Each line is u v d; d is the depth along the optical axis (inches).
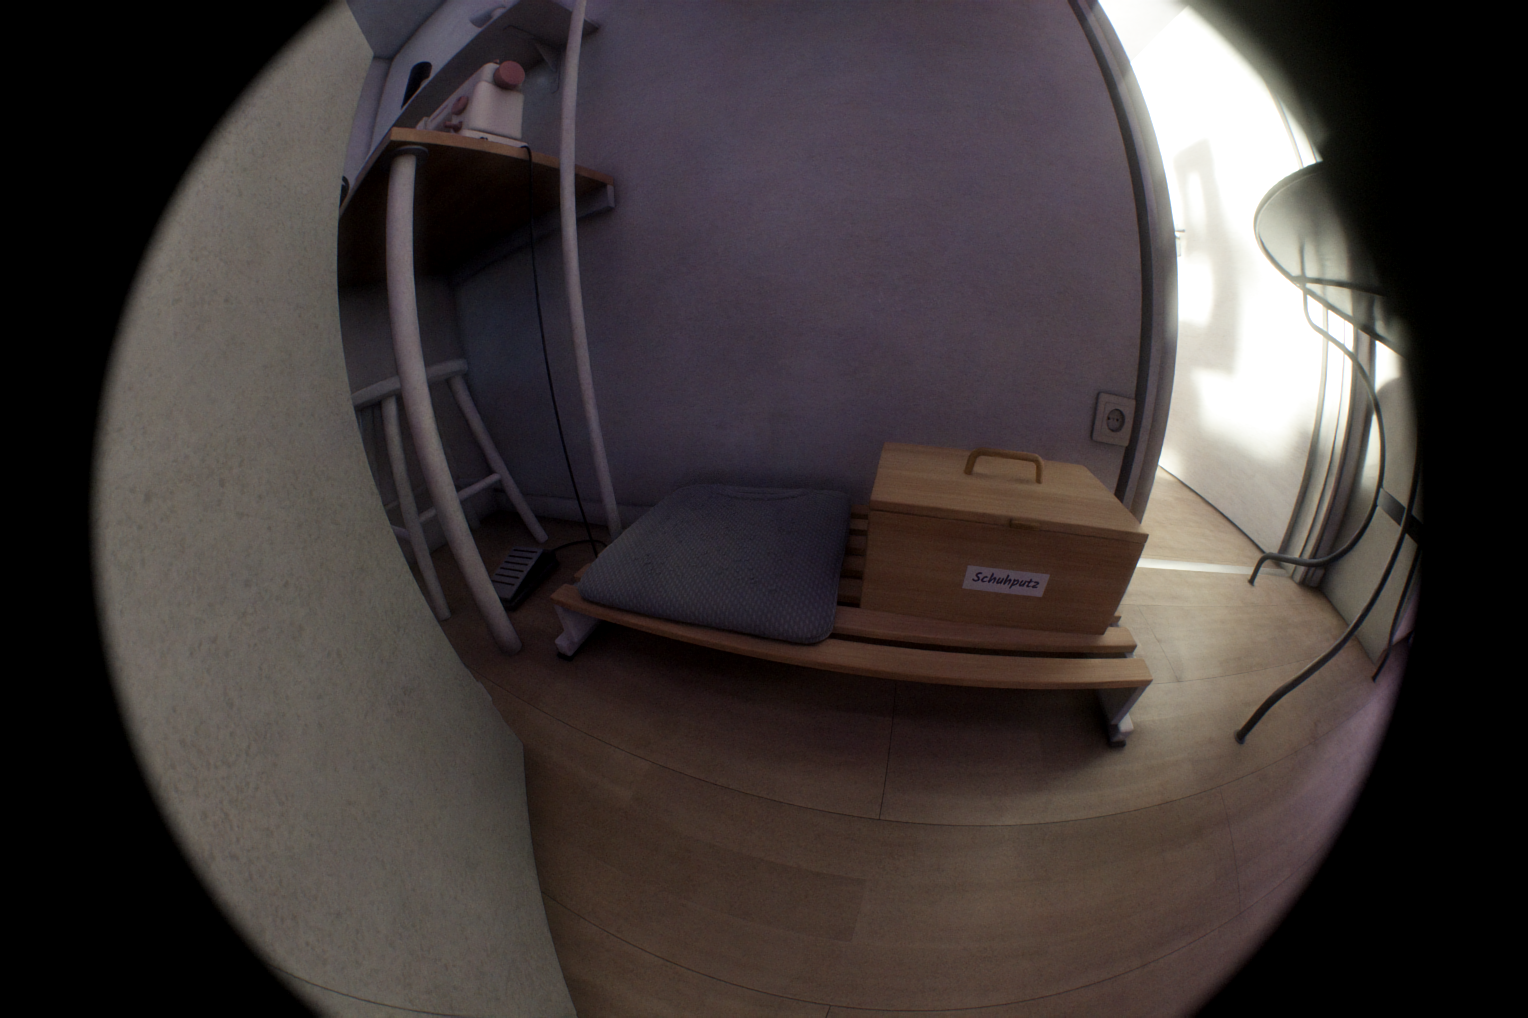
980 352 19.18
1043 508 12.11
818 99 14.22
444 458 14.84
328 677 4.23
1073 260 14.26
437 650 9.94
